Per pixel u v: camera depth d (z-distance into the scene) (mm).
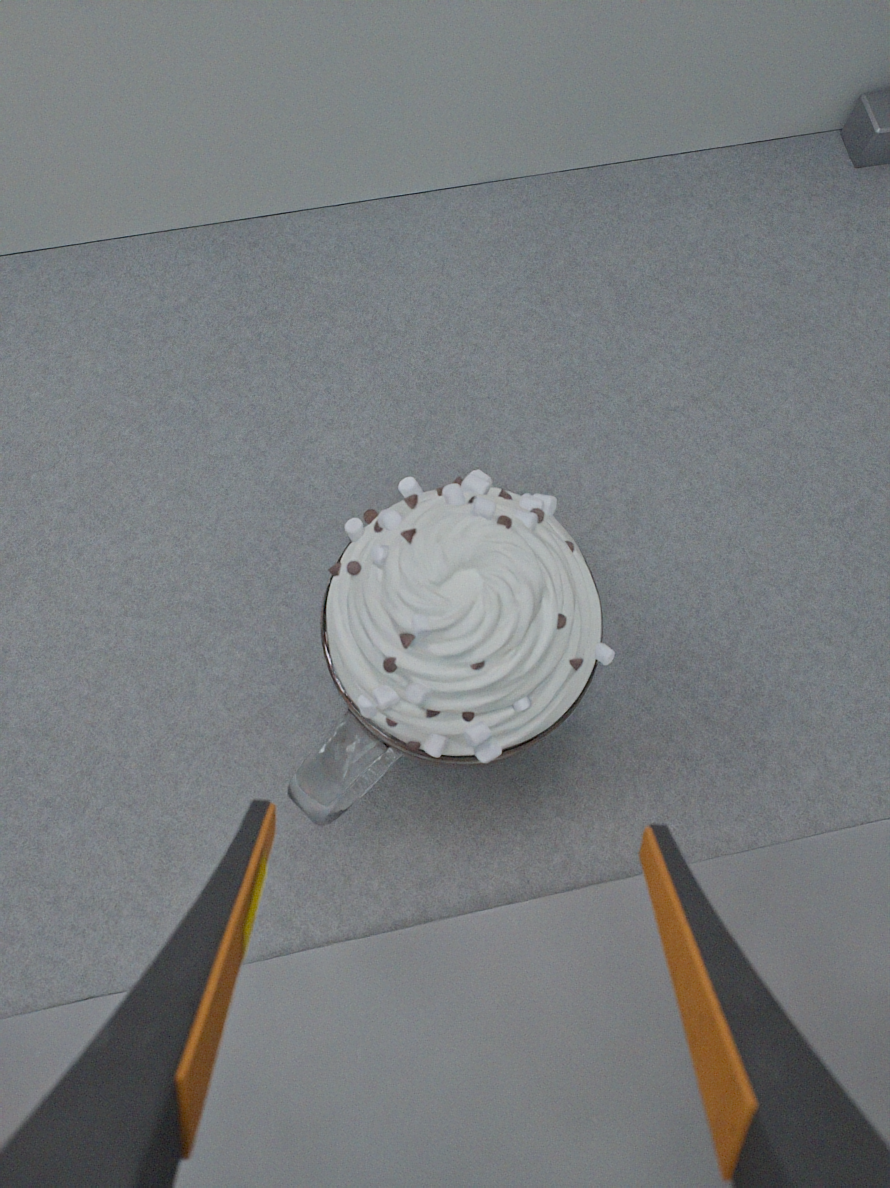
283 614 389
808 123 468
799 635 394
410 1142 327
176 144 396
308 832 362
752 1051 120
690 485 414
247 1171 323
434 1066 335
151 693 377
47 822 360
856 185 468
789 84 439
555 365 430
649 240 453
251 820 161
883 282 450
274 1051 334
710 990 131
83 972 344
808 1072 117
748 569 402
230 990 135
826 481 416
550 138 440
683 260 451
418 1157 326
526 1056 337
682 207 460
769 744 379
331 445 414
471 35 373
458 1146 327
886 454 422
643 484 413
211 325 431
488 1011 341
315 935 351
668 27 391
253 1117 328
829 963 350
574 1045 338
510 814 367
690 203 461
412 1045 336
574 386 427
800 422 425
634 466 416
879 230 460
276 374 424
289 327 432
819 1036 342
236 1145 325
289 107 389
